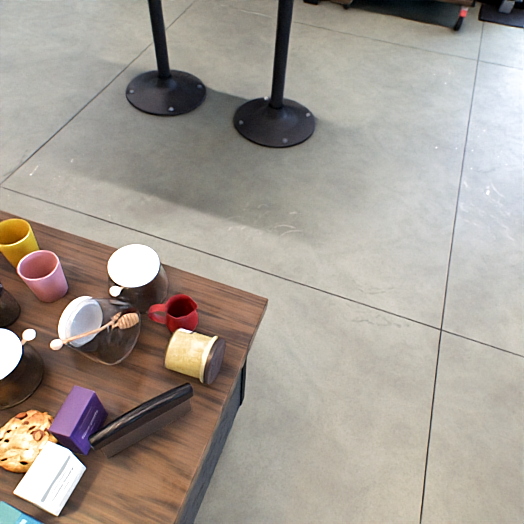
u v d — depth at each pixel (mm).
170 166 2038
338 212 1915
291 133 2197
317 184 2016
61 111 2236
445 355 1526
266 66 2600
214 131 2211
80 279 983
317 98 2431
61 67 2469
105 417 802
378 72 2618
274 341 1522
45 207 1843
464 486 1282
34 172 1964
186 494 740
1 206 1834
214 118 2275
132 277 857
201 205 1898
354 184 2028
